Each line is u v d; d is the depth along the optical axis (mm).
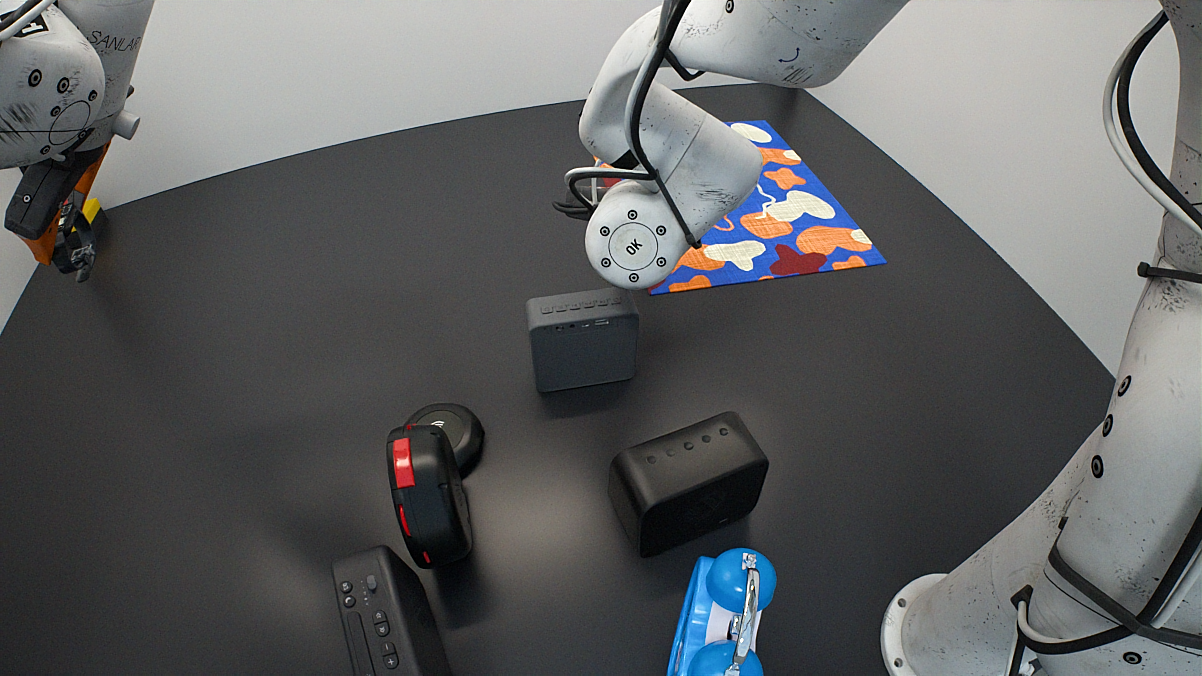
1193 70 126
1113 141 163
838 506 513
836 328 675
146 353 644
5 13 172
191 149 902
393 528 500
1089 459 241
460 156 955
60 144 220
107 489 502
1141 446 134
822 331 672
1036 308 702
